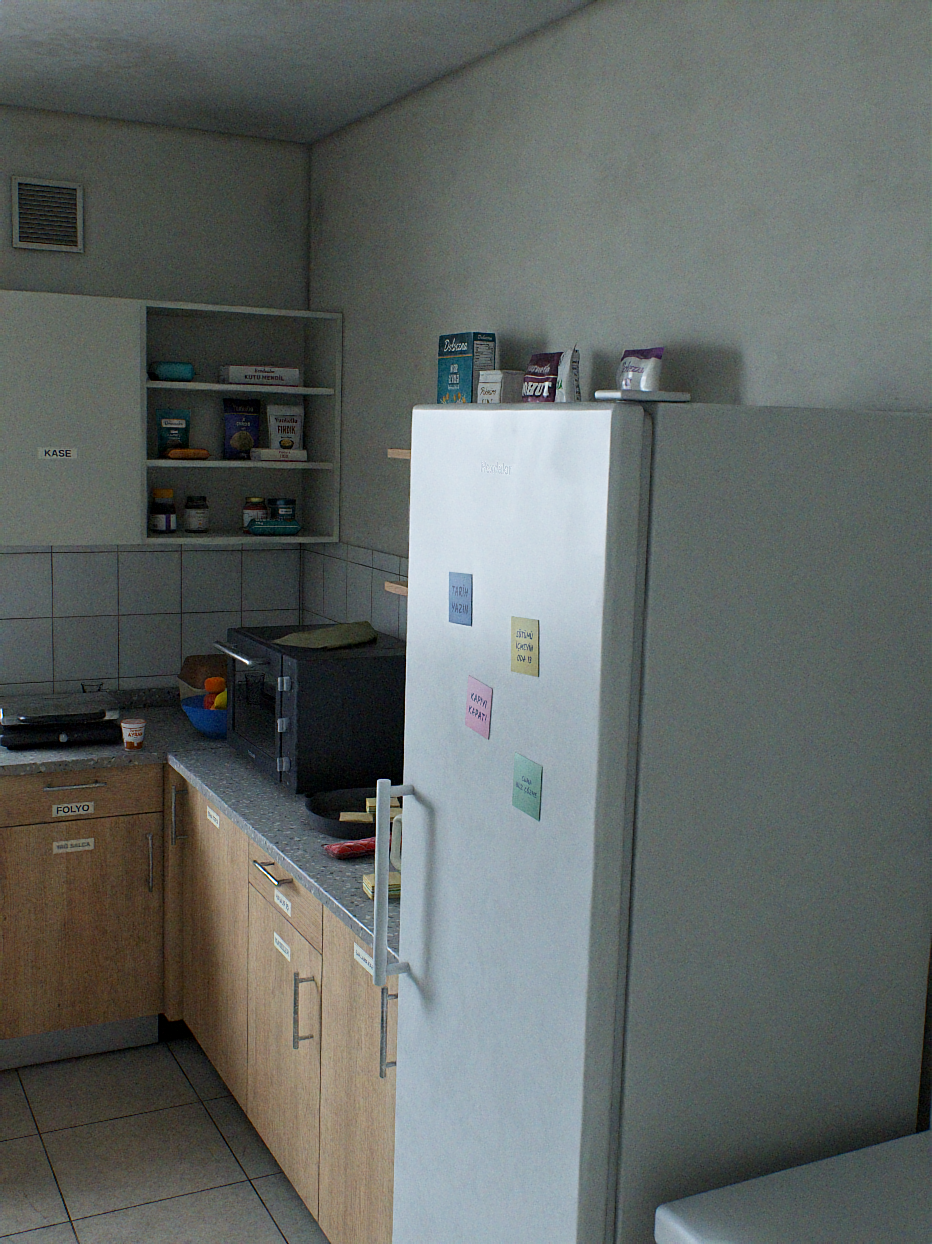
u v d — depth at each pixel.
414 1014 2.210
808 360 2.274
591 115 2.847
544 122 3.020
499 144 3.210
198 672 4.141
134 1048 3.932
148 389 4.187
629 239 2.737
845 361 2.195
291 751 3.295
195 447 4.278
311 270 4.364
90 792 3.709
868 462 1.803
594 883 1.700
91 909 3.754
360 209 3.983
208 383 3.987
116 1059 3.861
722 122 2.456
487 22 2.983
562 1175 1.794
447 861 2.077
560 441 1.732
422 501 2.112
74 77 3.574
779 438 1.730
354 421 4.082
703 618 1.715
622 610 1.657
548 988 1.810
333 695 3.292
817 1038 1.904
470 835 2.003
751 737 1.776
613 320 2.799
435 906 2.122
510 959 1.904
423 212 3.598
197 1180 3.257
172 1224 3.076
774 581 1.758
